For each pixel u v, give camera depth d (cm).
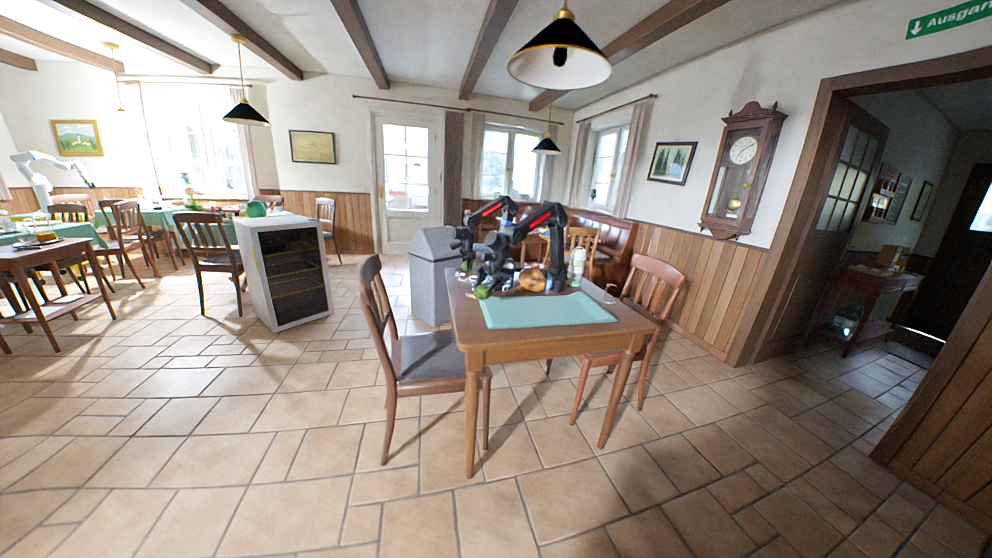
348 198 389.4
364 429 129.9
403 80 352.2
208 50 256.0
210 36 226.7
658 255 275.7
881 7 109.7
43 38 185.1
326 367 169.7
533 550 87.9
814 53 143.4
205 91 300.8
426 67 305.9
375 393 153.3
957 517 85.5
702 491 109.6
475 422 99.7
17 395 105.0
